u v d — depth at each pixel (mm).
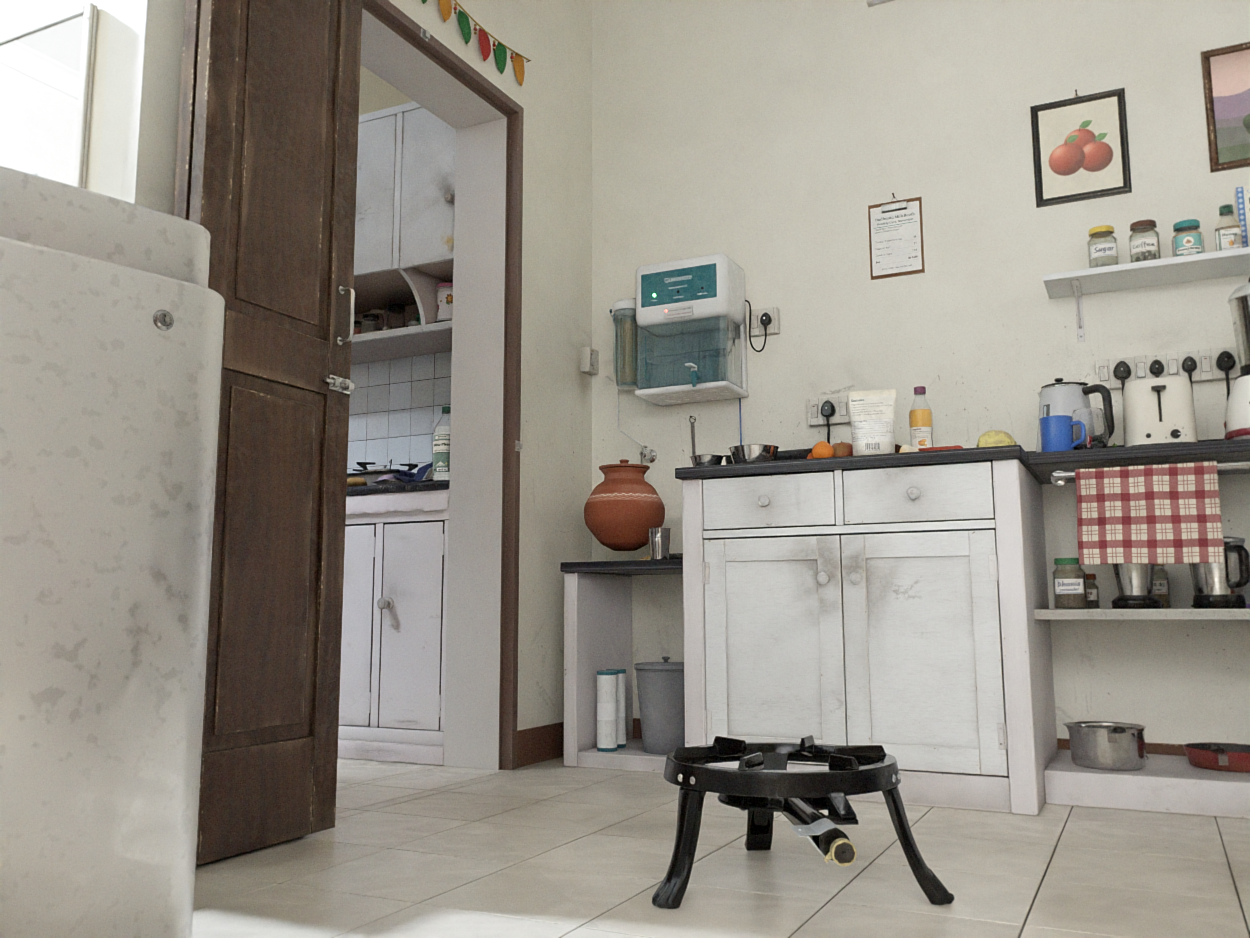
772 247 3555
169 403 1281
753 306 3559
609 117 3910
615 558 3674
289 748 2181
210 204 2081
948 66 3363
